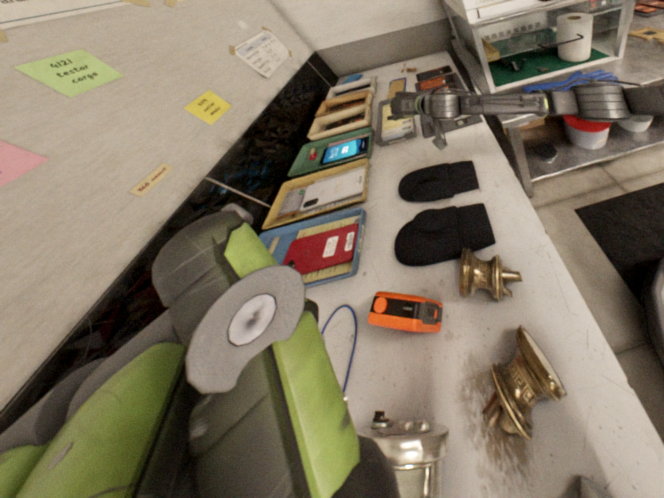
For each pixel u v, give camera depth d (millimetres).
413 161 612
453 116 433
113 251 322
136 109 407
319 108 875
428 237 430
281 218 539
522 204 461
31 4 345
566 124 1090
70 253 291
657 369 641
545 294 342
